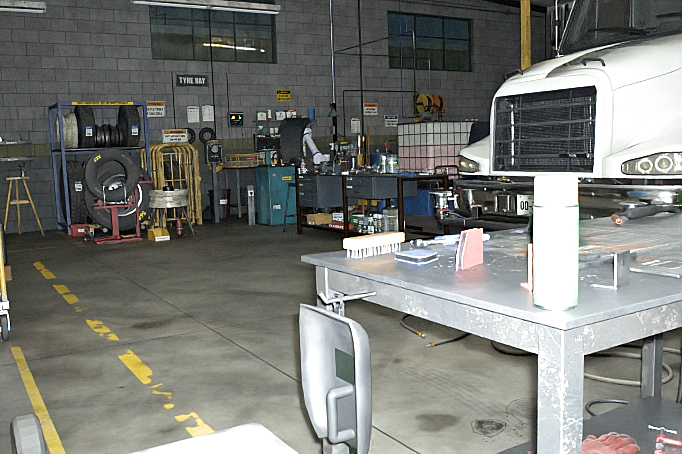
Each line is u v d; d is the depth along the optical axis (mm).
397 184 6975
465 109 15164
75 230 9728
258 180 10349
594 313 965
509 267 1354
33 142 10535
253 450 1153
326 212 9388
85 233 9701
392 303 1345
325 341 1436
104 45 10977
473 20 15067
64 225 10206
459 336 3832
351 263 1471
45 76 10543
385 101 13999
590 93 4560
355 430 1375
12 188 10432
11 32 10233
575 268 987
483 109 15447
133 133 10447
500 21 15504
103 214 9497
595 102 4500
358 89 13626
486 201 5357
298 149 11059
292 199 10252
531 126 5071
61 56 10645
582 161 4643
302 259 1601
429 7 14391
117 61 11105
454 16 14773
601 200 4413
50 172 10708
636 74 4446
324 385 1449
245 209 12551
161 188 10414
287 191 10196
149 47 11365
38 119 10545
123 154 8932
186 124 11819
